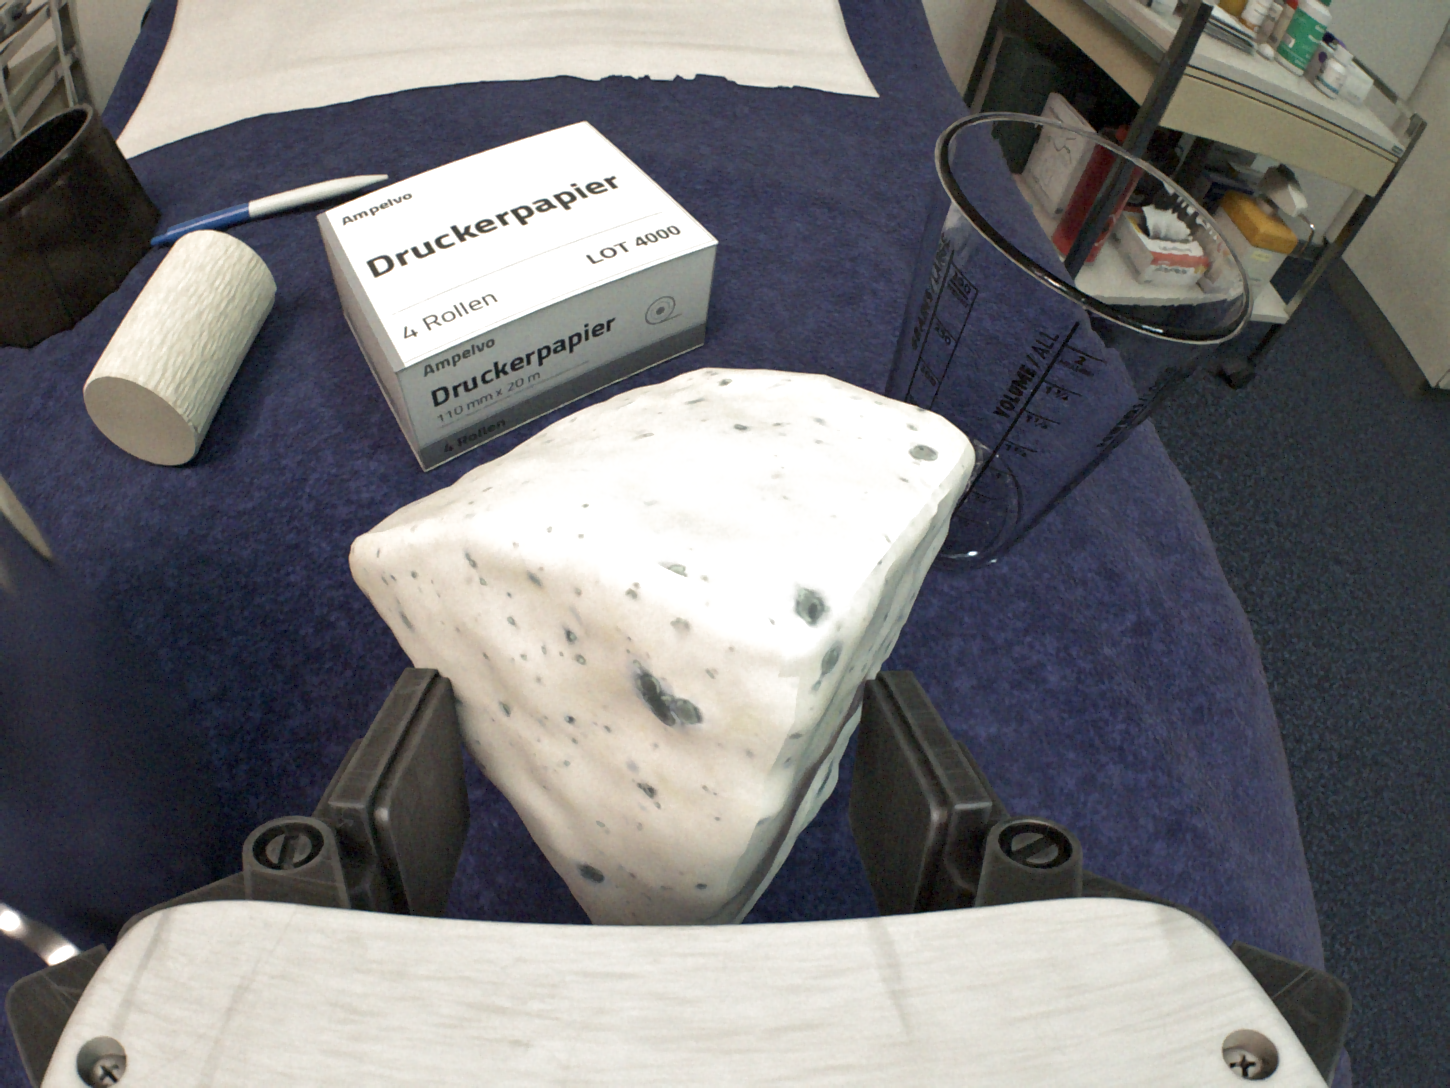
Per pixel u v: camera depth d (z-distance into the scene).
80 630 0.136
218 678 0.228
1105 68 0.854
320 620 0.241
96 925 0.129
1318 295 1.680
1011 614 0.282
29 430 0.256
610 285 0.262
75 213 0.255
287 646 0.237
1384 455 1.397
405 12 0.440
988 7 1.028
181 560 0.245
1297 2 0.745
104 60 0.715
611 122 0.407
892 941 0.055
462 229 0.266
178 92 0.397
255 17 0.418
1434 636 1.163
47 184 0.231
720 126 0.417
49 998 0.050
